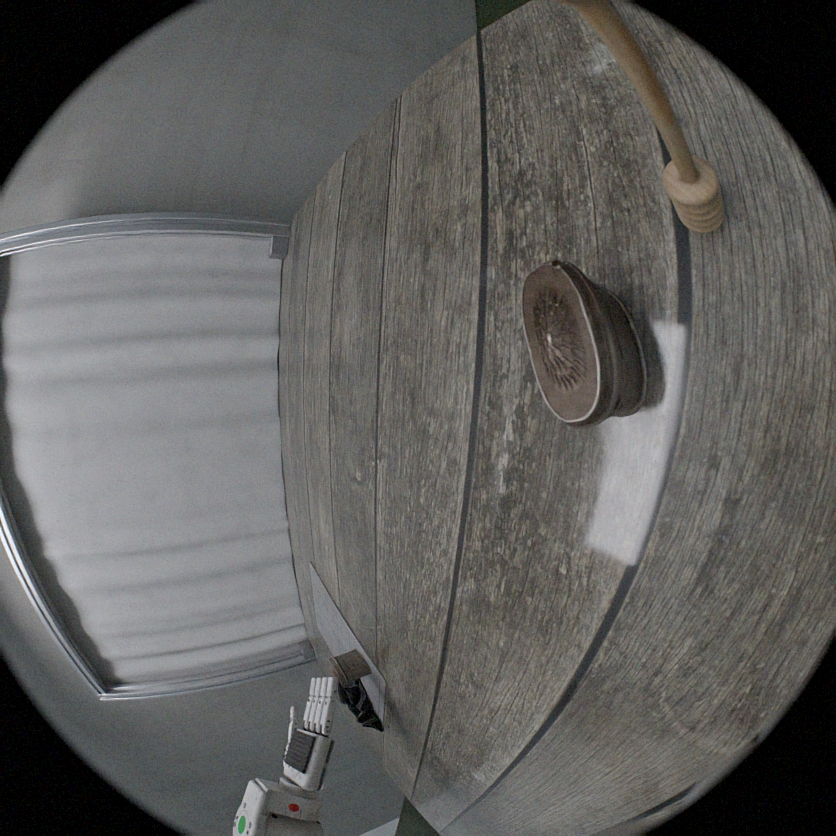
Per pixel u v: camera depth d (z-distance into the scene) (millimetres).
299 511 596
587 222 113
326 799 1493
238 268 559
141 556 523
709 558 81
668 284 90
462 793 219
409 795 371
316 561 538
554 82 99
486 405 179
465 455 196
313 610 648
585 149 102
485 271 168
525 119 122
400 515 268
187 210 552
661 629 94
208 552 625
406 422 248
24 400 316
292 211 708
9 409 291
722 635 69
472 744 203
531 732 149
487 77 131
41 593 326
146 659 528
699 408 87
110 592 473
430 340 215
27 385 320
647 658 96
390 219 243
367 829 2643
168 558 566
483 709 191
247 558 680
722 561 76
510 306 157
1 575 321
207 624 634
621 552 115
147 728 626
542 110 111
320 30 500
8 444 295
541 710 145
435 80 170
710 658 71
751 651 56
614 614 115
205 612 625
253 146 584
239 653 692
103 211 417
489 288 167
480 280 172
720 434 80
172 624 571
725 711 54
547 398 93
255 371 623
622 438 115
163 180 485
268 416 658
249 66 462
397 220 235
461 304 187
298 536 640
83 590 423
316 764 228
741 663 58
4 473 287
